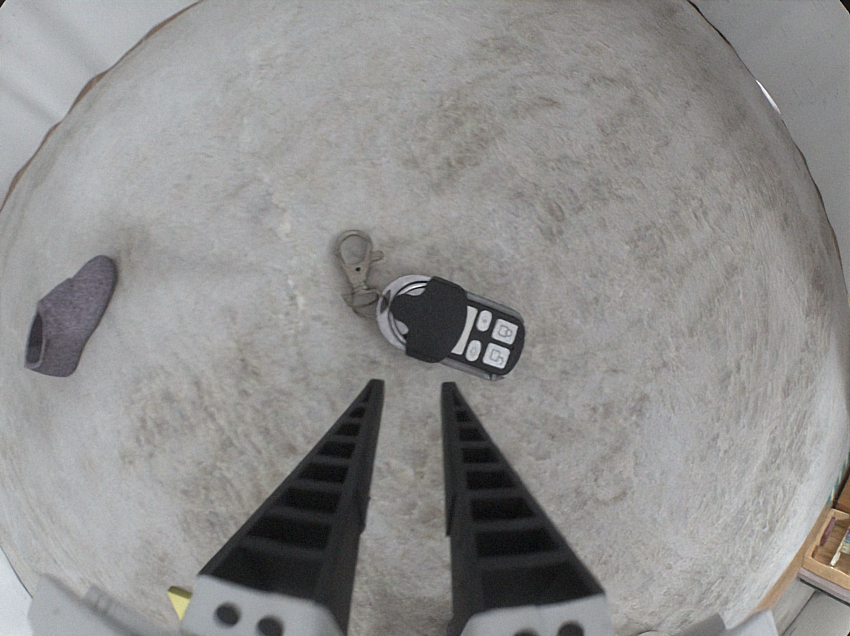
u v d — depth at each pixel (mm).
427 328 195
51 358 157
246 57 215
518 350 201
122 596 181
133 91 206
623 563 219
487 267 220
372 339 213
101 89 202
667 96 242
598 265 226
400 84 222
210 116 211
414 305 195
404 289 203
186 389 203
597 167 230
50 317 149
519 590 52
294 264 212
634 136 235
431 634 206
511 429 217
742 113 256
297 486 66
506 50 230
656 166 235
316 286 212
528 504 63
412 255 217
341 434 91
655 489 223
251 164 212
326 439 83
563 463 218
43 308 144
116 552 186
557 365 220
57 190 196
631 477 221
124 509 191
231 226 210
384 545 208
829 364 256
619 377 223
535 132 227
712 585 226
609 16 245
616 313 225
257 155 213
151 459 197
